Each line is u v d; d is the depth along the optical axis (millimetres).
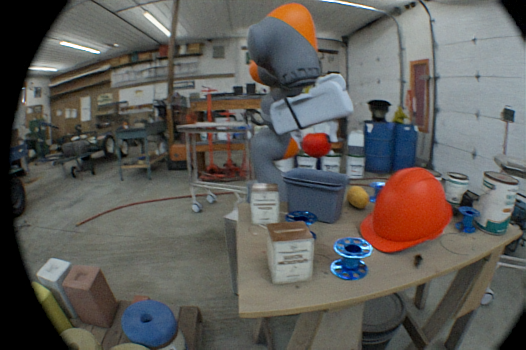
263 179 1230
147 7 4069
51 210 2229
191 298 1342
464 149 3229
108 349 696
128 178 3781
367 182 3677
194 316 1063
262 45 486
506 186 560
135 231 2084
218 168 4162
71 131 7557
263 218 777
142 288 1347
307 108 526
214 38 7753
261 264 579
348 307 488
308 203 805
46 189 2979
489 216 619
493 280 1228
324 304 445
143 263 1621
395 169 4363
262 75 798
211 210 2672
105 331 797
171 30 4032
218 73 8151
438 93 3723
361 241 561
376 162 4141
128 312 741
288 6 472
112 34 5094
